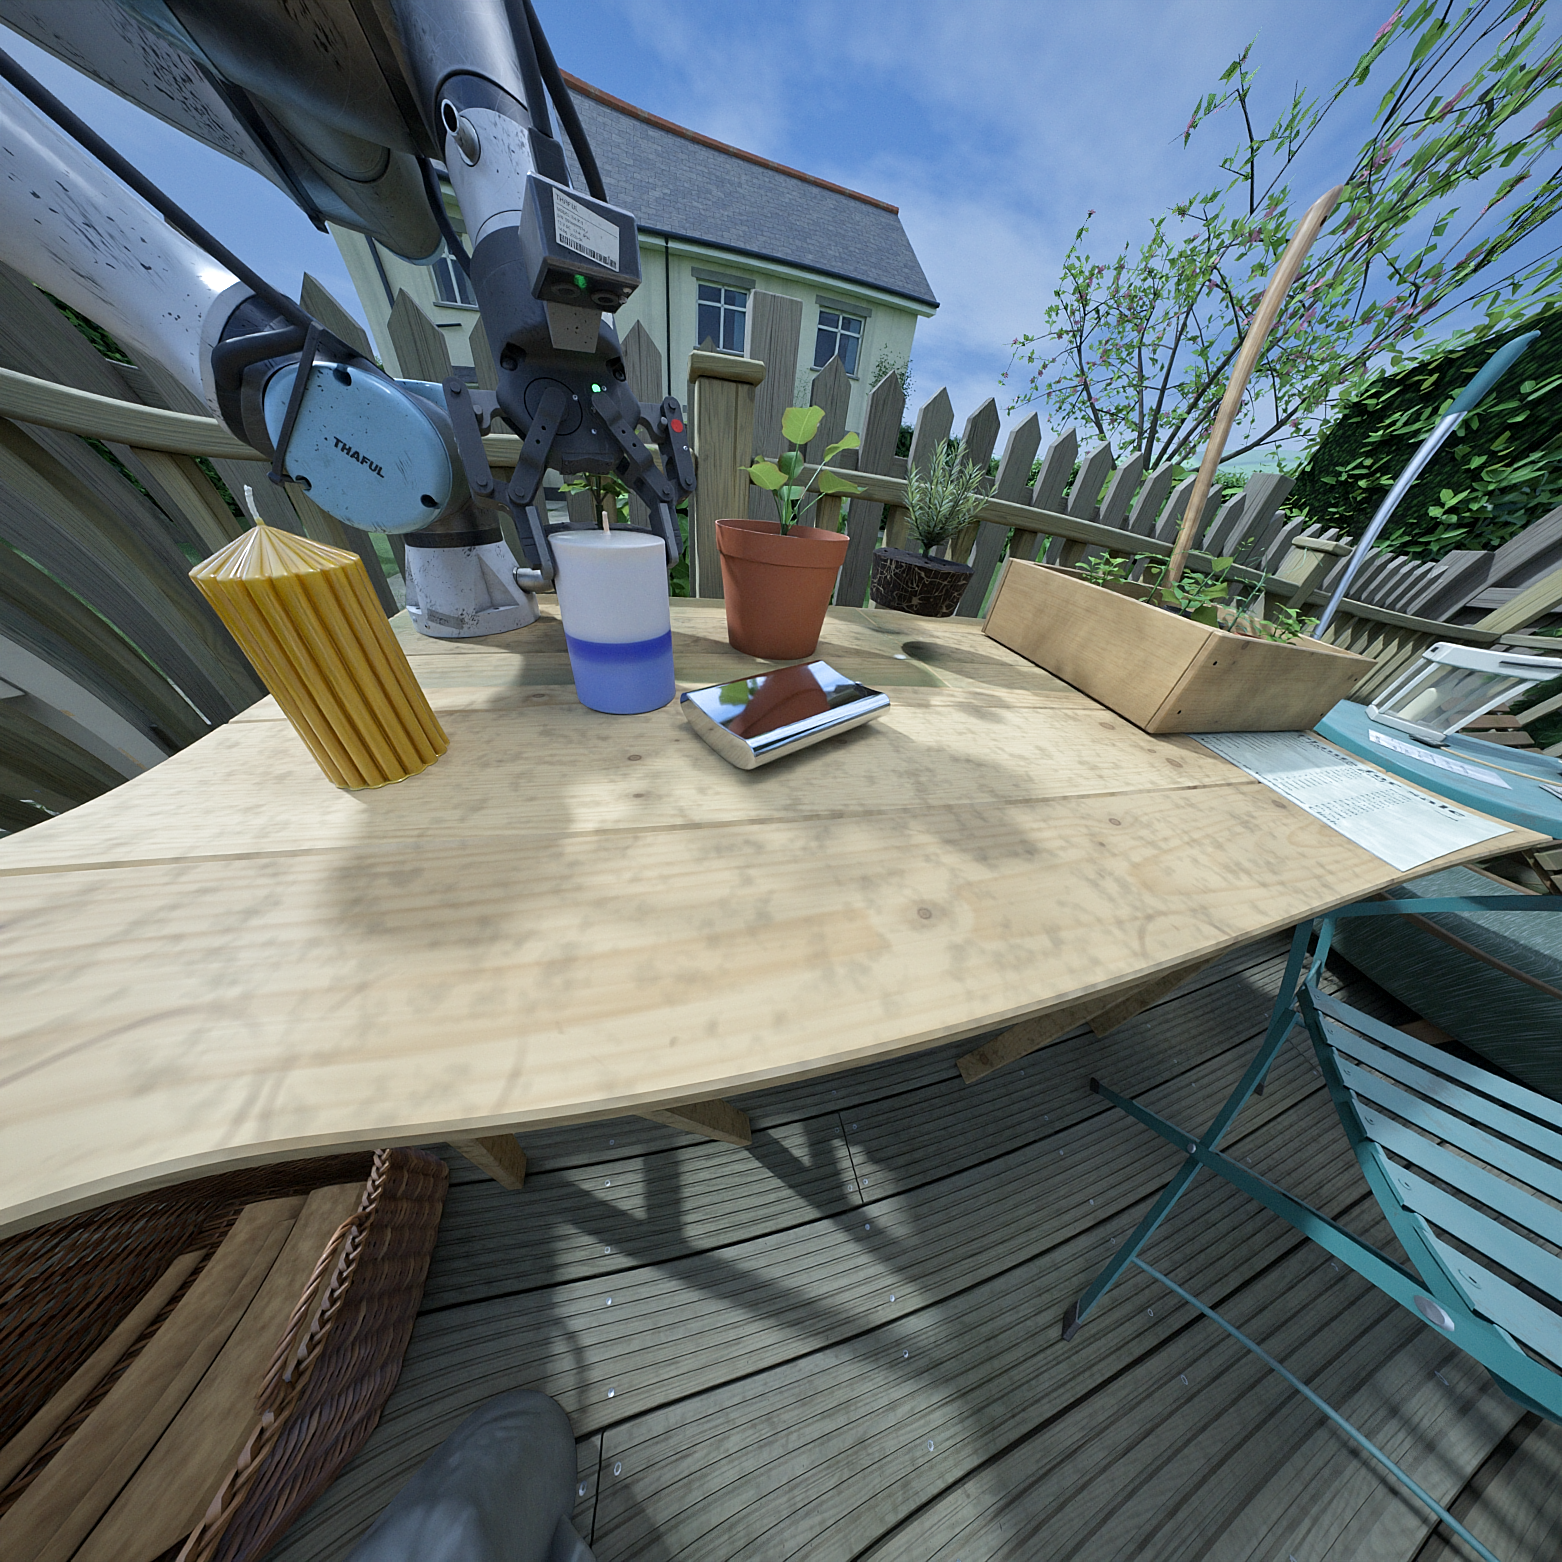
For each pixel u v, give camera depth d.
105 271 0.156
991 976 0.164
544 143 0.126
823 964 0.160
